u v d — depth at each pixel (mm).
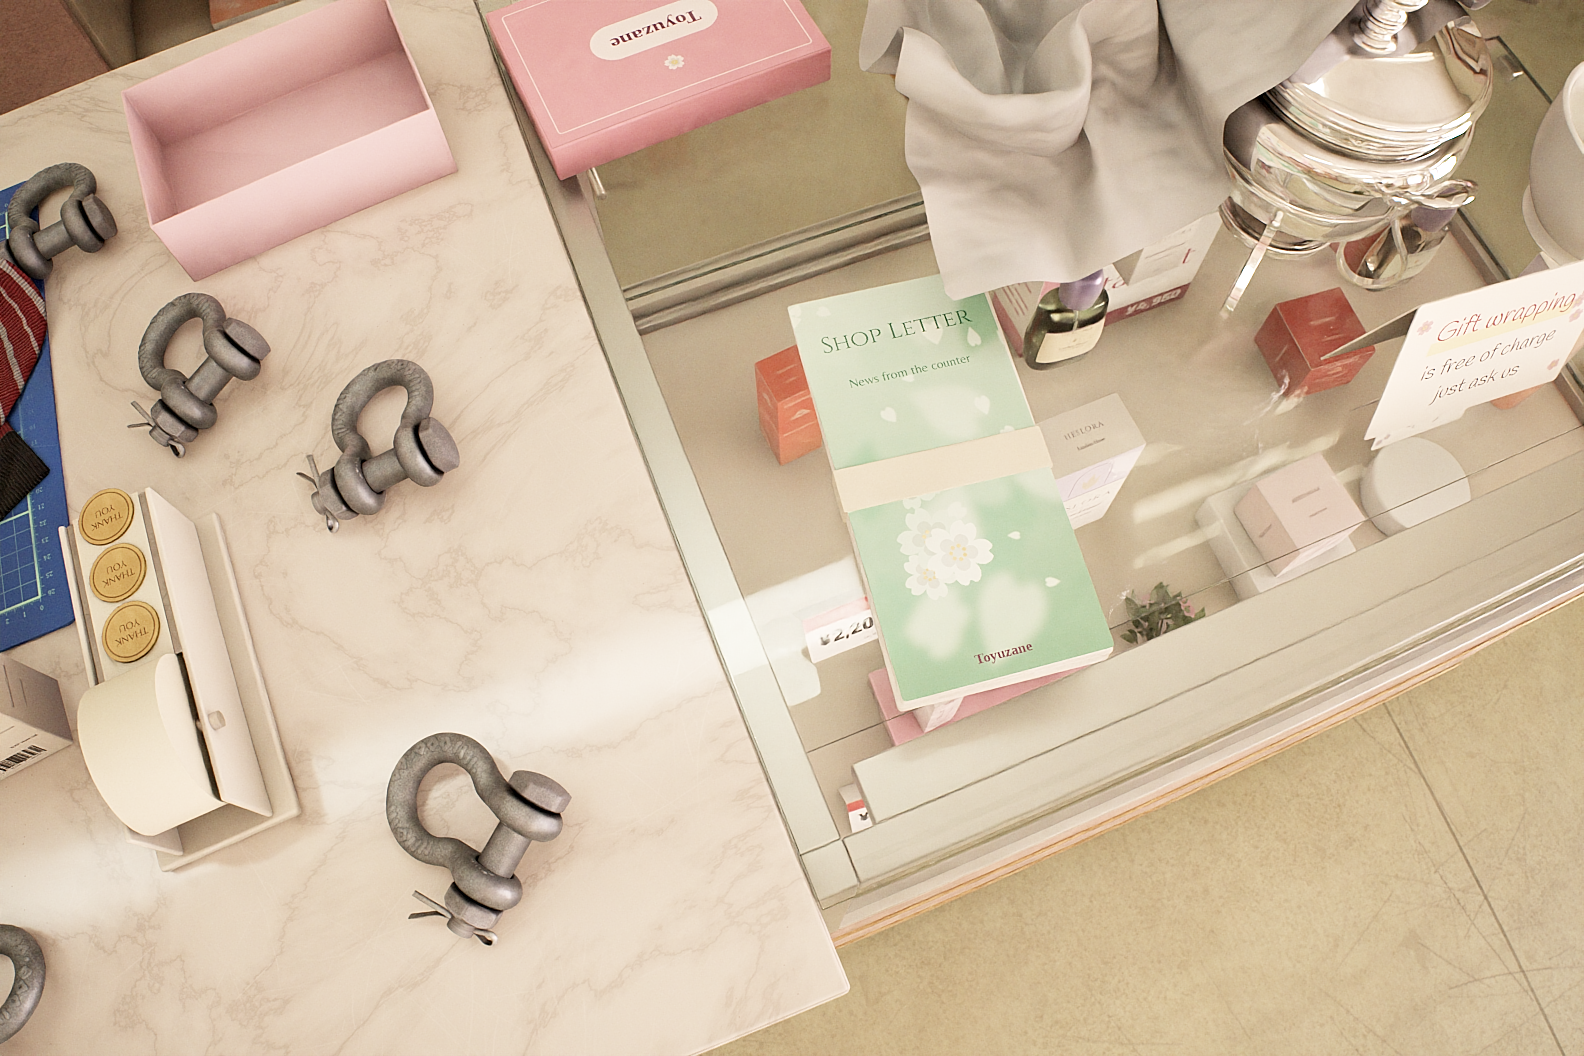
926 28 542
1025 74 507
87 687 501
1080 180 525
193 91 595
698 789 489
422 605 518
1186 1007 1311
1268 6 457
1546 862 1371
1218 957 1333
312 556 527
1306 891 1361
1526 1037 1292
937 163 530
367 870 474
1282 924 1347
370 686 504
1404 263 557
